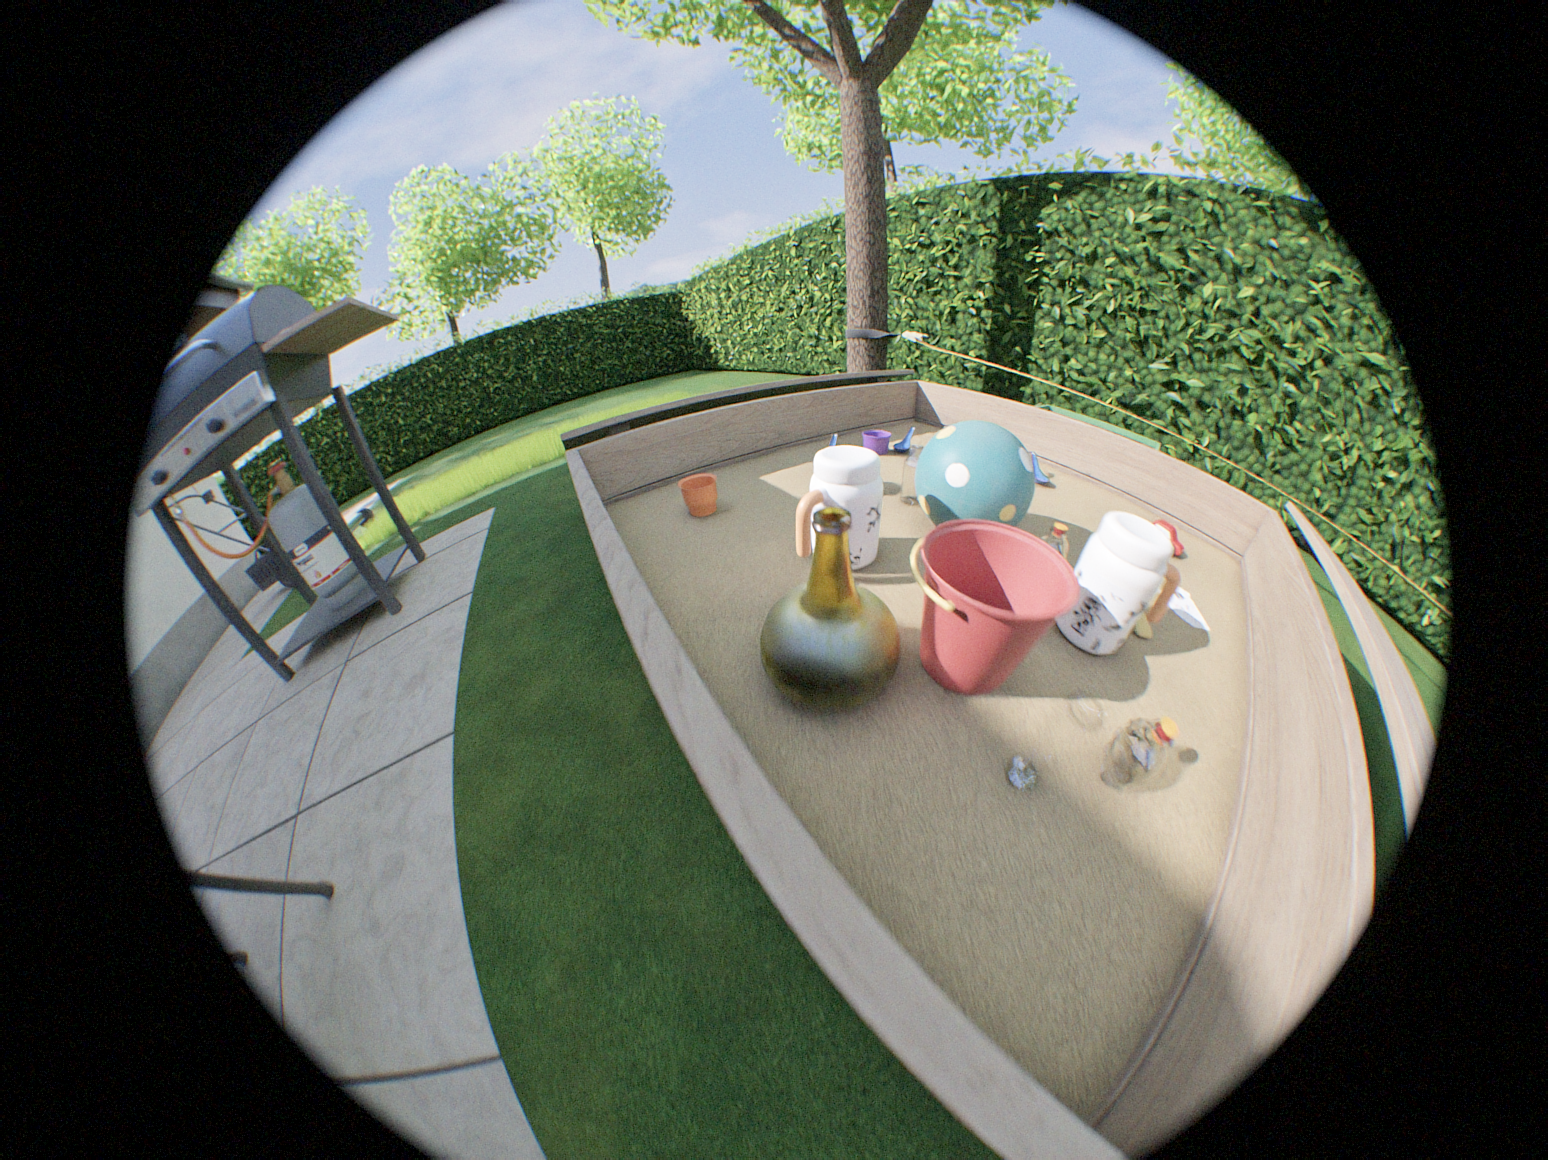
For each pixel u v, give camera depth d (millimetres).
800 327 3041
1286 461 670
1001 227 1253
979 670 308
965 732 316
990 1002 141
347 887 215
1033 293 1339
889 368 2504
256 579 875
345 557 643
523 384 4154
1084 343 1305
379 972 149
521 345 3812
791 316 3053
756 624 449
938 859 231
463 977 191
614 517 725
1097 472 760
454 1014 152
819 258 2390
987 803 259
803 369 3329
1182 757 240
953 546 359
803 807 276
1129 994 108
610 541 333
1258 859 108
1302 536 298
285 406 311
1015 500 445
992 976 155
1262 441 746
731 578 531
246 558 1089
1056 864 205
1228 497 473
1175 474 575
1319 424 466
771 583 514
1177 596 420
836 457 449
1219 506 501
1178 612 395
